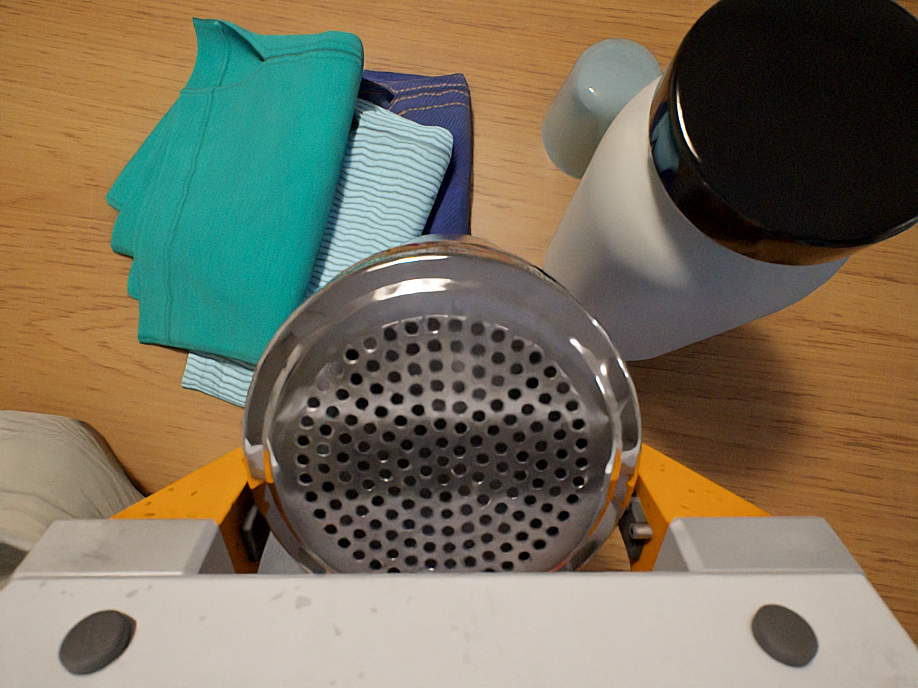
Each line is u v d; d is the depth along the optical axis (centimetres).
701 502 9.1
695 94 11.0
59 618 5.6
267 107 23.4
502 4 28.1
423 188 23.1
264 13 27.9
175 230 23.6
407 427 8.4
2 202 26.0
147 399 24.4
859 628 5.7
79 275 25.4
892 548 23.5
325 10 27.9
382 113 24.9
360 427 8.4
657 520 9.0
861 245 10.7
